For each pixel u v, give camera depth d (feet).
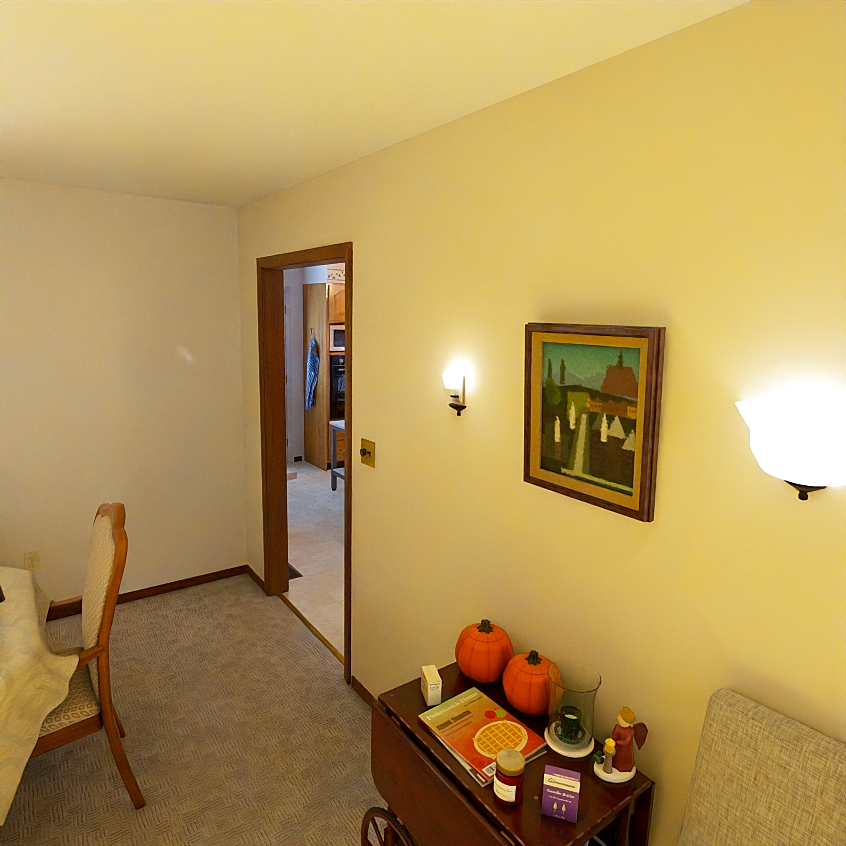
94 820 6.641
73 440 10.624
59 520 10.695
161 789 7.105
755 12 3.661
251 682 9.219
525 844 3.912
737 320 3.918
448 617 6.935
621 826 4.520
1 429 9.945
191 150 7.528
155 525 11.739
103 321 10.606
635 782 4.464
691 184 4.095
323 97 5.553
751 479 3.931
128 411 11.100
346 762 7.625
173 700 8.738
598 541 5.027
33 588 6.918
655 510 4.549
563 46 4.375
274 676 9.388
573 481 5.104
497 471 6.010
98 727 6.431
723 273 3.967
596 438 4.869
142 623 10.851
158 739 7.934
